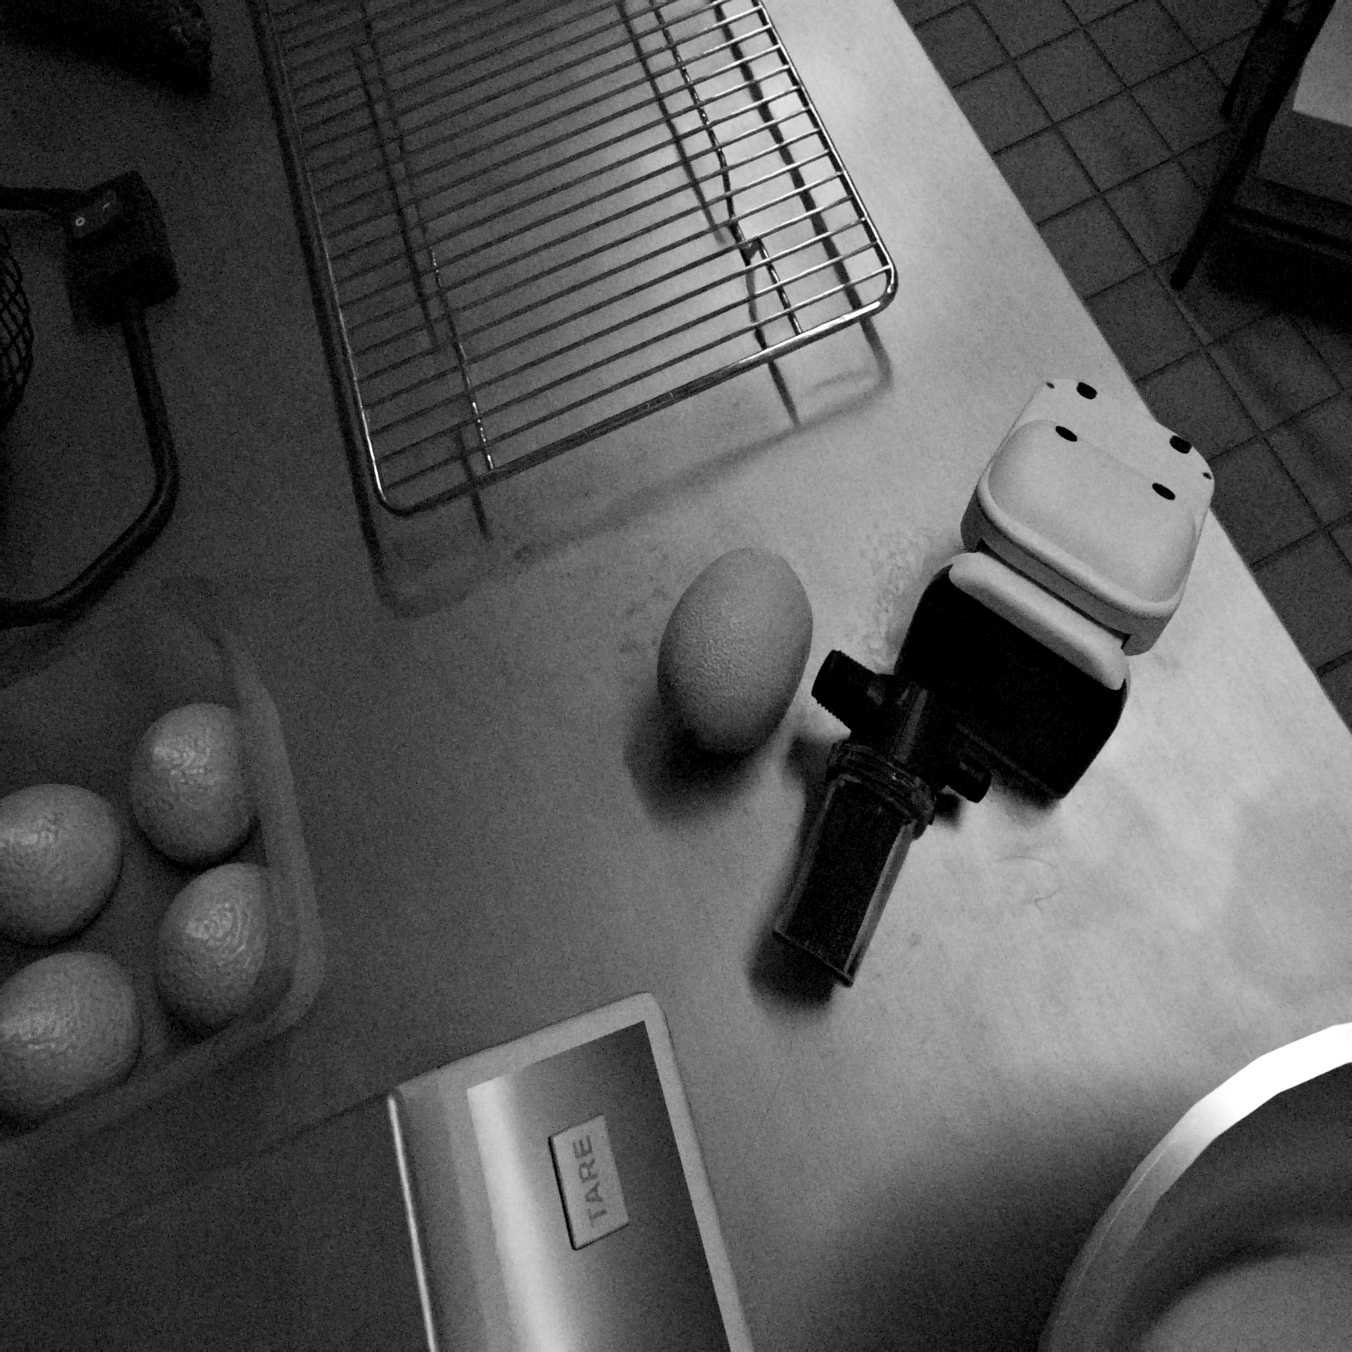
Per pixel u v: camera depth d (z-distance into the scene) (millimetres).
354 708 414
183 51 532
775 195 487
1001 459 349
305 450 461
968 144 487
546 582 425
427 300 451
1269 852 360
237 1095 365
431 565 434
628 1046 323
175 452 463
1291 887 355
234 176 526
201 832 376
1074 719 338
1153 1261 310
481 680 413
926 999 354
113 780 413
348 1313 267
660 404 419
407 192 510
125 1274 275
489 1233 287
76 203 492
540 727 403
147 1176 358
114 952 388
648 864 380
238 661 426
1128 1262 306
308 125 534
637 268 479
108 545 453
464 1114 299
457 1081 302
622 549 428
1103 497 334
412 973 374
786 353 424
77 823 380
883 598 408
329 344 481
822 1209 334
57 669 433
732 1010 359
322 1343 265
